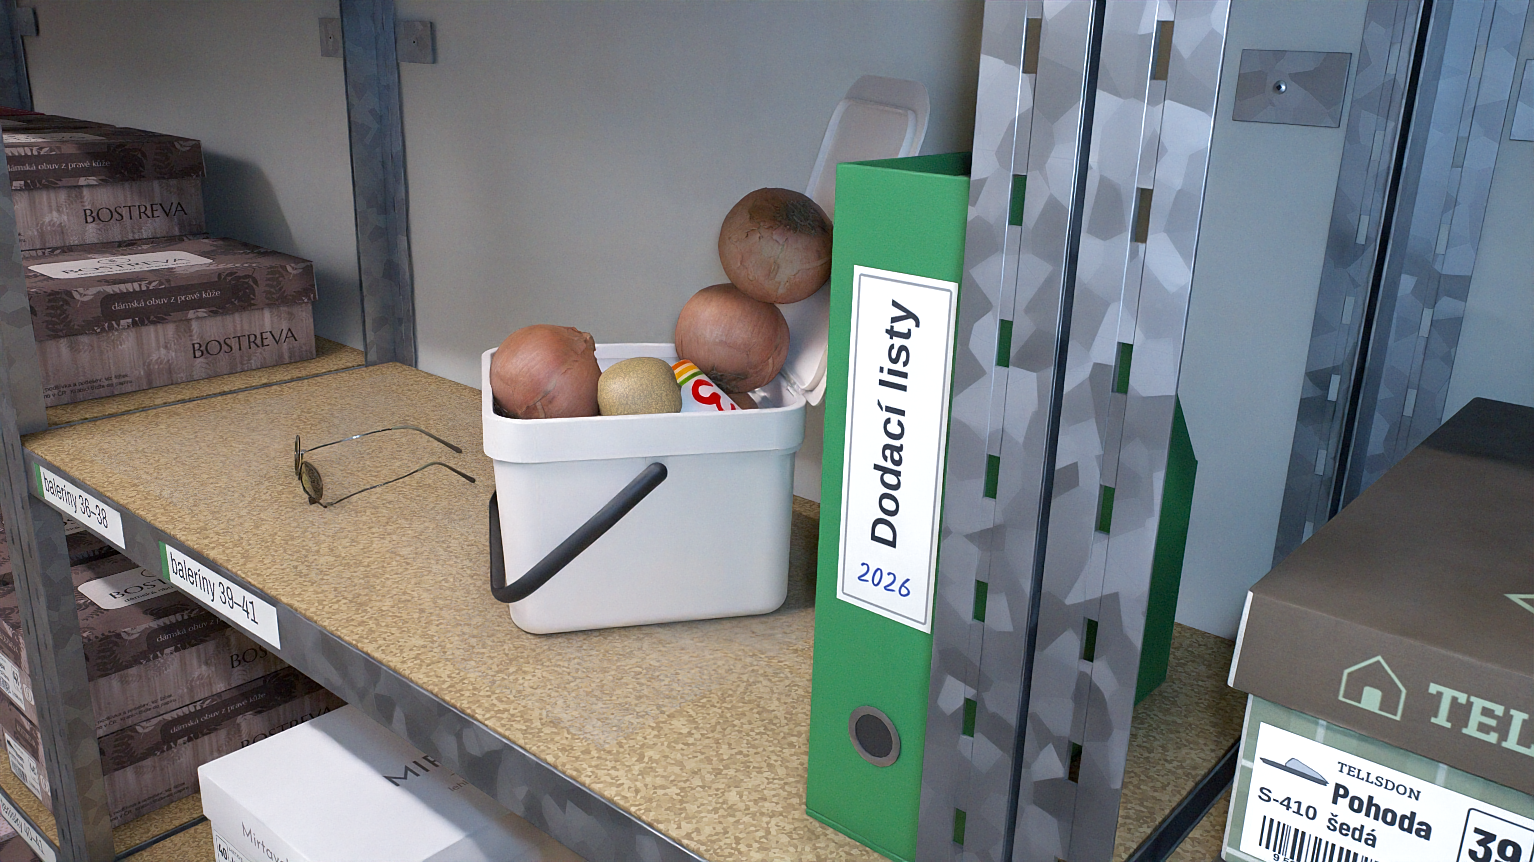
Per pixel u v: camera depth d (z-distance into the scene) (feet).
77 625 3.784
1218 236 2.425
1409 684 1.156
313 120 4.500
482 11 3.743
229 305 4.125
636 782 2.000
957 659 1.421
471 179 3.958
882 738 1.787
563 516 2.365
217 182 5.084
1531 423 1.840
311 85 4.458
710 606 2.526
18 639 4.022
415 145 4.119
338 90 4.350
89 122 5.209
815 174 2.810
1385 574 1.292
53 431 3.567
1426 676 1.145
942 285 1.552
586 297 3.712
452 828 3.039
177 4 4.982
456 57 3.874
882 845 1.835
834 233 1.648
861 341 1.656
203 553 2.804
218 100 4.930
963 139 2.751
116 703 4.109
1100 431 1.238
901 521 1.677
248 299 4.171
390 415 3.820
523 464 2.307
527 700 2.232
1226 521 2.540
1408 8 2.108
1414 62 2.030
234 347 4.187
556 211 3.718
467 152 3.942
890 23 2.811
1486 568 1.314
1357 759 1.214
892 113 2.462
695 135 3.279
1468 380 2.189
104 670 4.043
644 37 3.324
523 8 3.618
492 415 2.299
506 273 3.944
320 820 3.050
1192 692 2.342
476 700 2.226
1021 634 1.355
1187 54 1.102
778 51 3.038
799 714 2.218
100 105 5.663
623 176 3.494
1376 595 1.242
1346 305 2.296
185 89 5.092
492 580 2.440
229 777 3.210
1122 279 1.188
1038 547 1.328
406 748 3.366
